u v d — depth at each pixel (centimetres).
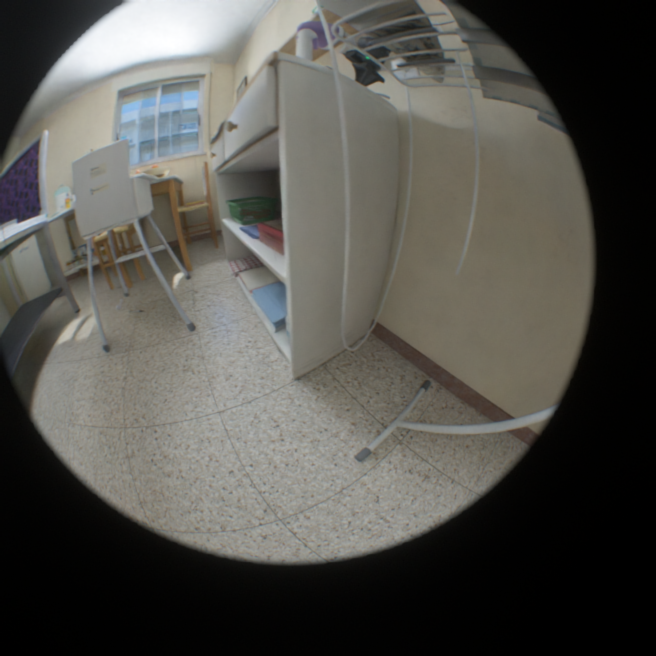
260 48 72.7
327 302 43.2
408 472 13.9
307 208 30.2
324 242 35.2
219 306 88.2
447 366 36.2
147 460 14.3
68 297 55.6
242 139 34.2
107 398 26.9
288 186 26.8
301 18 32.1
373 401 40.0
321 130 25.6
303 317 40.5
